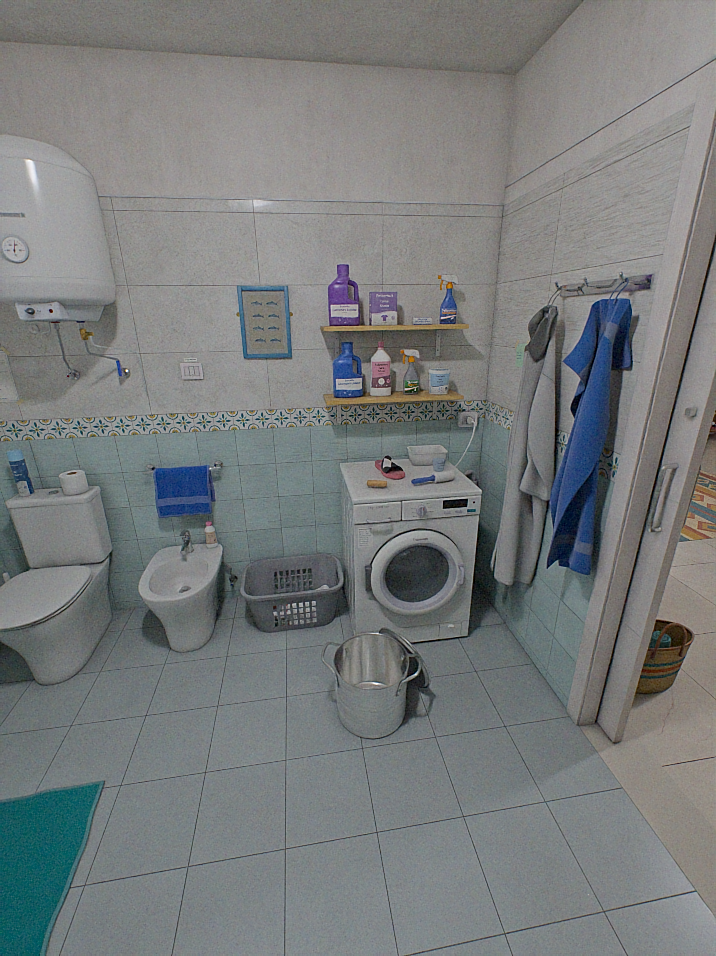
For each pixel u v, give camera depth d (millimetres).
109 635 2323
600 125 1427
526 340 1963
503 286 2138
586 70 1474
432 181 2003
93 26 1552
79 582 1998
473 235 2111
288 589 2573
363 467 2275
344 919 1208
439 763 1627
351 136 1895
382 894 1259
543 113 1726
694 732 1732
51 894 1263
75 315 1681
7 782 1584
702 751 1656
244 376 2181
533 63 1769
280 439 2323
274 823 1441
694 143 1099
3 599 1877
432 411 2395
